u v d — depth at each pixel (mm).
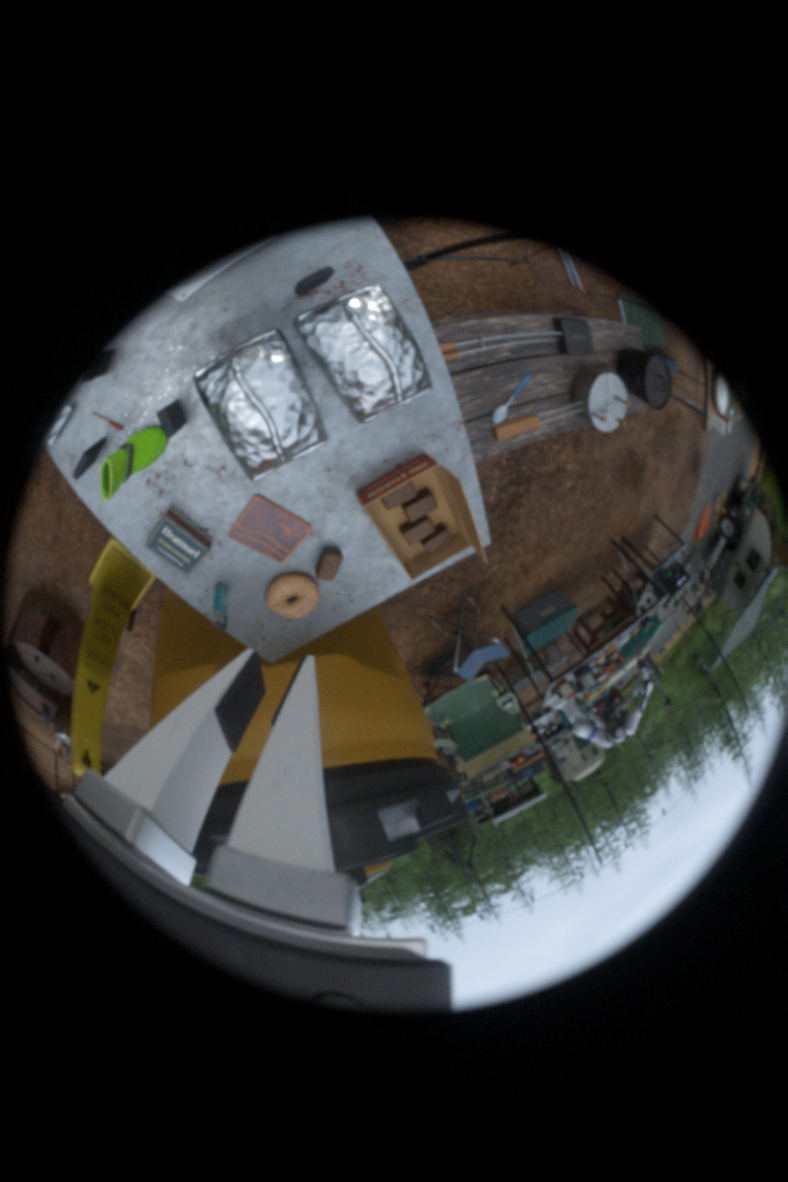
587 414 642
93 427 153
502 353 523
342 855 402
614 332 444
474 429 686
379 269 164
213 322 153
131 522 283
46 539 558
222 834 378
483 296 636
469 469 439
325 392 286
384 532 475
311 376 264
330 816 450
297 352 233
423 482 430
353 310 186
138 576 934
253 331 189
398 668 897
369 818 473
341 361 236
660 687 3372
